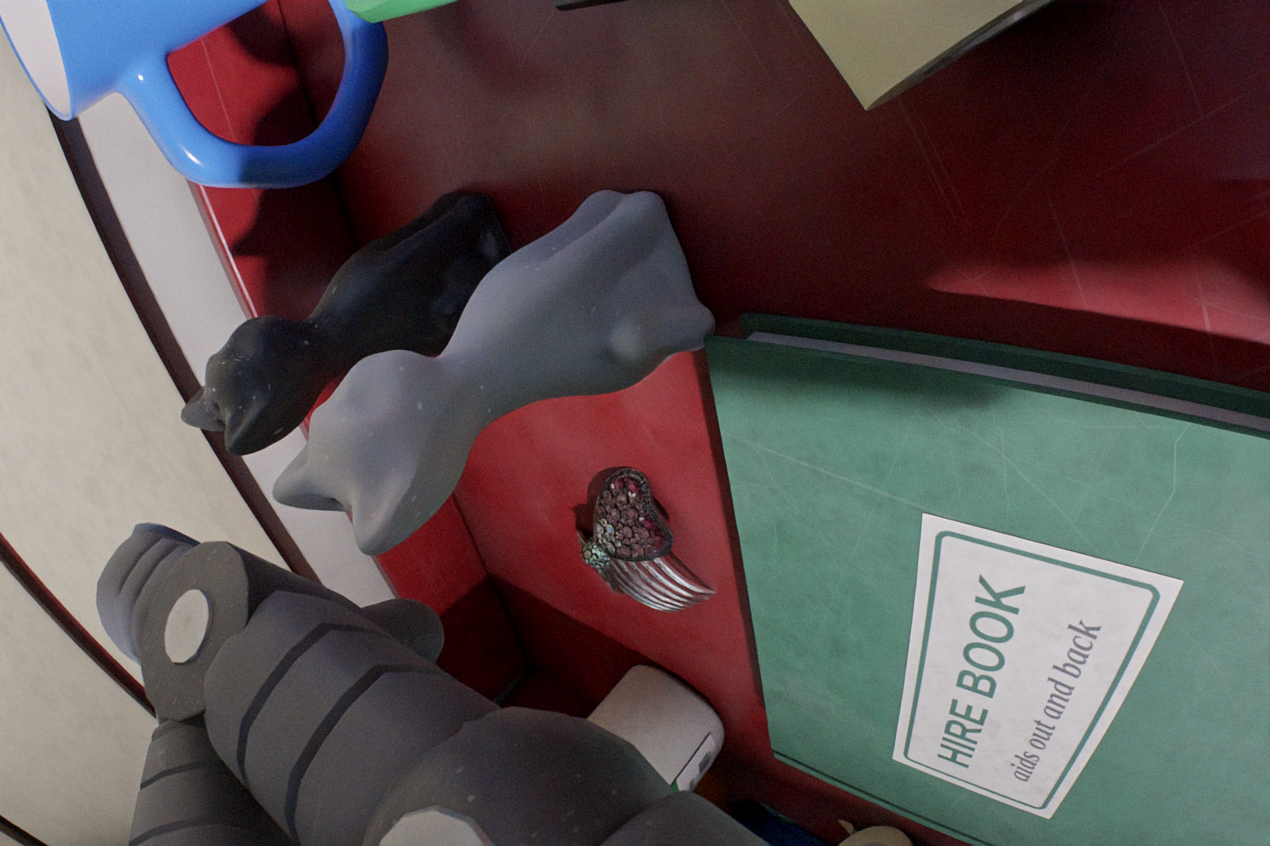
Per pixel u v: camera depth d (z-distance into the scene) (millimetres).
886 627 166
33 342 171
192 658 64
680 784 290
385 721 53
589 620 351
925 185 115
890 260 129
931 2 54
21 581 186
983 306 121
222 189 217
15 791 184
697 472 215
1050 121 92
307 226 252
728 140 137
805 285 147
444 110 188
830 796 297
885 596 160
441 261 190
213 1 114
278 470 290
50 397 180
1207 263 85
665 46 131
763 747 309
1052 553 118
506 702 486
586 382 152
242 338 152
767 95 124
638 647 330
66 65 90
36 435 179
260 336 152
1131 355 104
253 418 148
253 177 142
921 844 268
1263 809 105
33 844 196
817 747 231
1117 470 100
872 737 202
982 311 122
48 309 172
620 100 148
